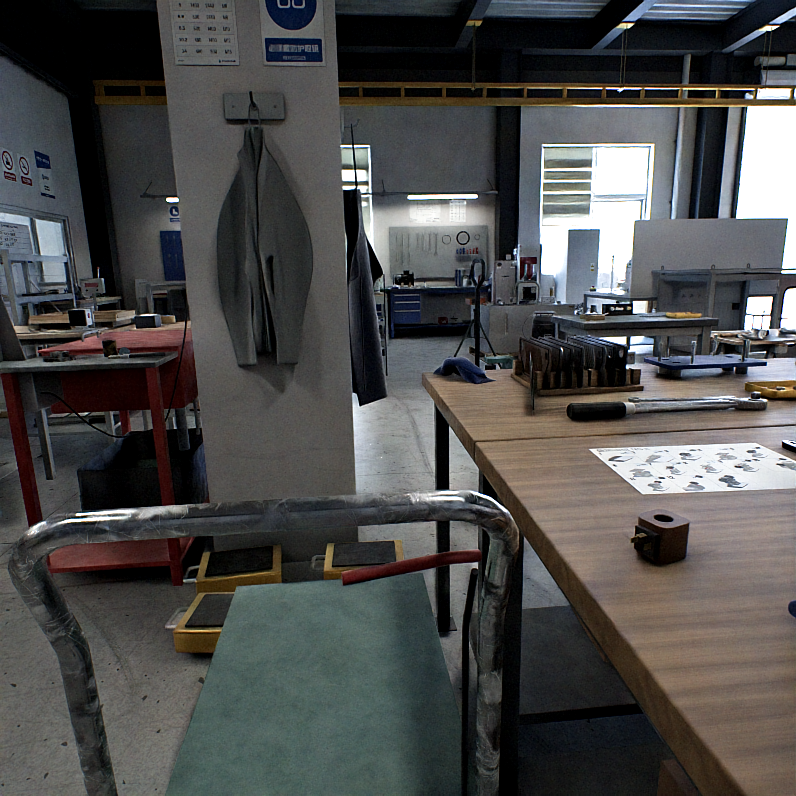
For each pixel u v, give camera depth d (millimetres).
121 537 474
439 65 9870
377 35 9533
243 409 2211
